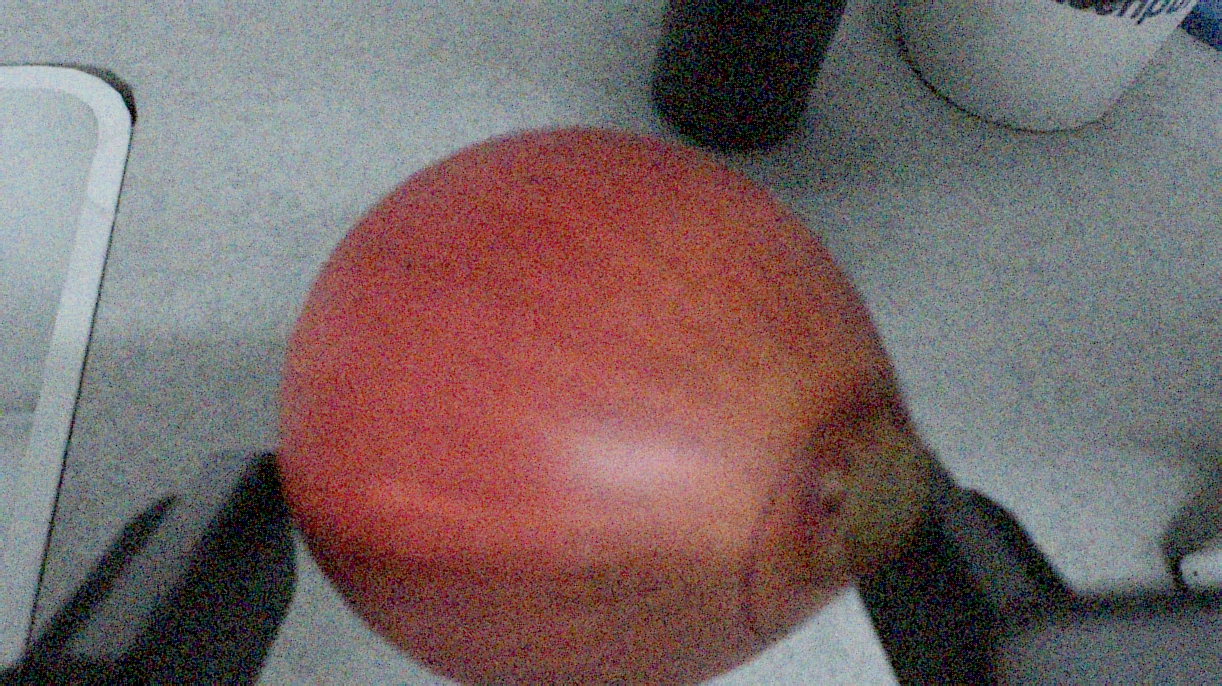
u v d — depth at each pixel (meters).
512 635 0.082
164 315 0.306
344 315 0.088
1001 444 0.307
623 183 0.087
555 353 0.078
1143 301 0.342
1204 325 0.339
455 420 0.078
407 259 0.086
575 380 0.077
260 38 0.374
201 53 0.367
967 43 0.363
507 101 0.367
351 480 0.084
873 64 0.396
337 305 0.090
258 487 0.101
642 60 0.385
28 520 0.269
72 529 0.268
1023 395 0.317
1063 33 0.337
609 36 0.391
